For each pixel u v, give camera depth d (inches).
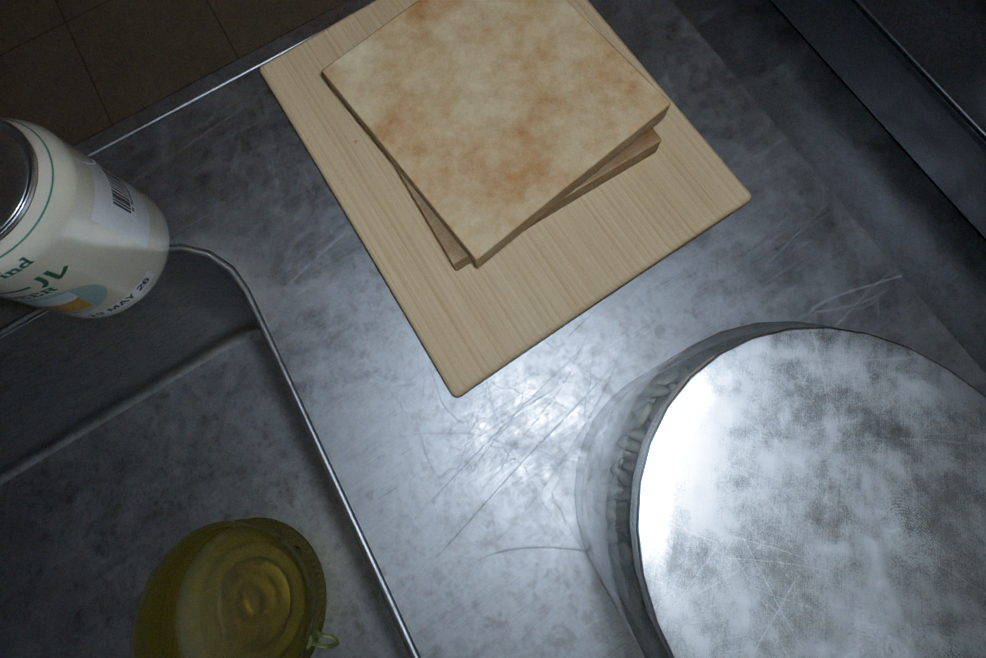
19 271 12.00
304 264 15.80
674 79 16.68
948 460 7.80
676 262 15.27
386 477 14.27
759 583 7.53
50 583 20.05
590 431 13.54
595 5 17.48
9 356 16.54
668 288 15.11
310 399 14.85
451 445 14.38
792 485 7.81
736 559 7.62
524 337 14.51
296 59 17.00
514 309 14.71
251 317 20.91
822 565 7.55
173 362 21.25
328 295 15.54
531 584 13.50
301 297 15.57
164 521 20.33
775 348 8.28
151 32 54.89
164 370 21.35
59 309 14.08
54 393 18.99
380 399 14.76
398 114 14.80
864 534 7.62
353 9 17.91
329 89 16.68
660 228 15.06
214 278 17.84
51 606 19.87
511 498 13.99
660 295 15.07
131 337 18.77
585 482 11.77
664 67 16.80
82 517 20.52
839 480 7.80
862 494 7.74
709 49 16.88
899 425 7.94
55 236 12.10
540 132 14.45
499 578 13.56
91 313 14.71
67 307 14.01
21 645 19.66
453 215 14.00
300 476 20.47
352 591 19.44
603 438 10.65
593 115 14.50
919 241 19.71
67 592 19.94
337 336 15.24
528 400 14.56
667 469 7.94
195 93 17.41
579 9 16.94
